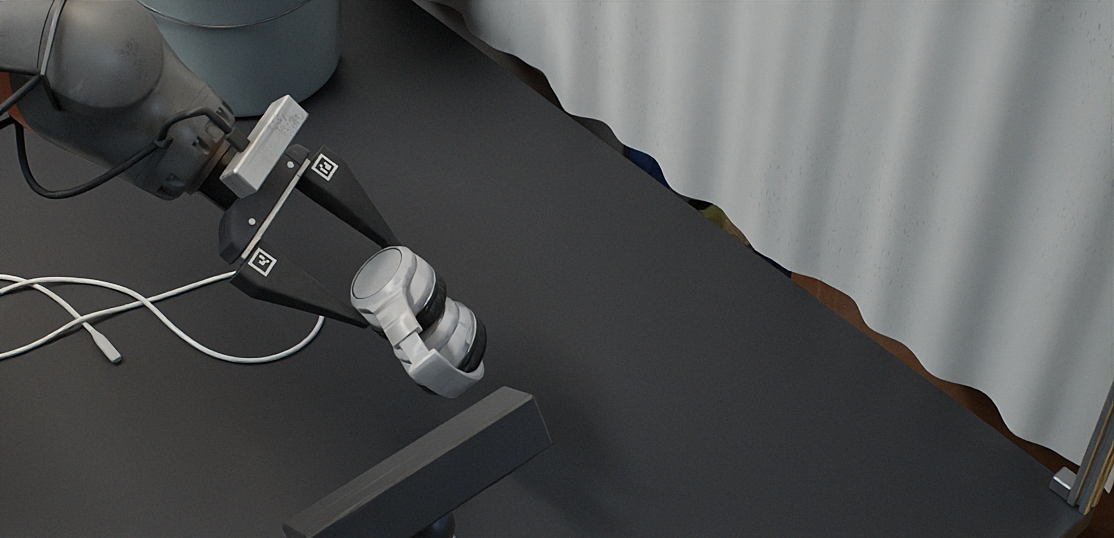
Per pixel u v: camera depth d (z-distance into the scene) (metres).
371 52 1.921
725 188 1.717
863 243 1.597
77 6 1.278
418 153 1.805
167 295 1.662
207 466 1.524
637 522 1.479
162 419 1.561
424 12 1.970
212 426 1.555
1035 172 1.372
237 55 1.760
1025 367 1.487
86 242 1.718
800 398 1.572
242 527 1.478
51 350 1.620
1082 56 1.272
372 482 0.728
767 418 1.556
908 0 1.380
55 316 1.649
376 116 1.846
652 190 1.763
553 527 1.476
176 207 1.752
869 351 1.610
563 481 1.509
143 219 1.740
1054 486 1.492
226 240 1.375
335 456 1.530
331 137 1.823
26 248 1.713
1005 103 1.338
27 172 1.361
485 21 1.908
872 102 1.481
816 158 1.565
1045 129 1.339
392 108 1.855
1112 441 1.402
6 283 1.680
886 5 1.404
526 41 1.883
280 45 1.769
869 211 1.564
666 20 1.652
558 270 1.686
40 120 1.321
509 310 1.650
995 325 1.511
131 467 1.524
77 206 1.754
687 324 1.636
